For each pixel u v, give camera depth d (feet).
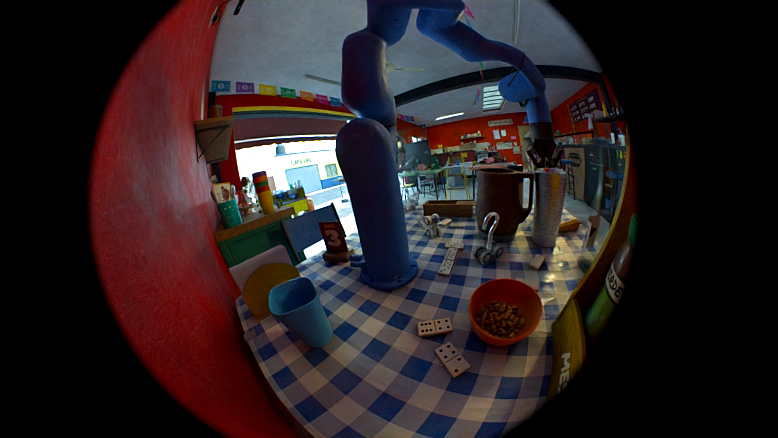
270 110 7.453
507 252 0.824
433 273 0.919
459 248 1.066
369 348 0.507
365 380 0.350
